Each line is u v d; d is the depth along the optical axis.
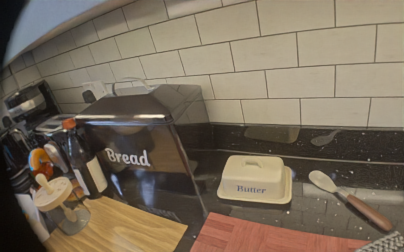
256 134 0.561
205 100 0.585
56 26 0.184
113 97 0.485
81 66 0.734
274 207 0.425
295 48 0.423
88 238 0.422
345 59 0.395
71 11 0.165
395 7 0.316
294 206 0.416
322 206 0.400
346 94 0.427
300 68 0.439
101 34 0.613
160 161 0.469
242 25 0.441
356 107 0.432
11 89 0.799
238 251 0.354
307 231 0.361
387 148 0.436
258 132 0.555
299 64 0.436
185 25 0.492
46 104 0.829
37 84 0.752
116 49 0.619
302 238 0.350
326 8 0.365
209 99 0.577
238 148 0.613
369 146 0.452
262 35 0.436
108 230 0.438
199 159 0.503
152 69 0.602
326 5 0.362
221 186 0.494
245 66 0.486
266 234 0.373
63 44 0.716
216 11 0.447
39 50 0.812
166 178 0.496
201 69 0.537
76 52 0.706
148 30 0.540
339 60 0.401
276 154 0.569
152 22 0.522
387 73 0.374
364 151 0.463
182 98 0.449
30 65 0.856
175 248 0.381
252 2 0.410
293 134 0.516
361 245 0.309
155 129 0.420
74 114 0.682
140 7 0.513
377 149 0.447
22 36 0.223
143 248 0.387
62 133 0.581
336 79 0.421
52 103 0.853
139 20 0.534
